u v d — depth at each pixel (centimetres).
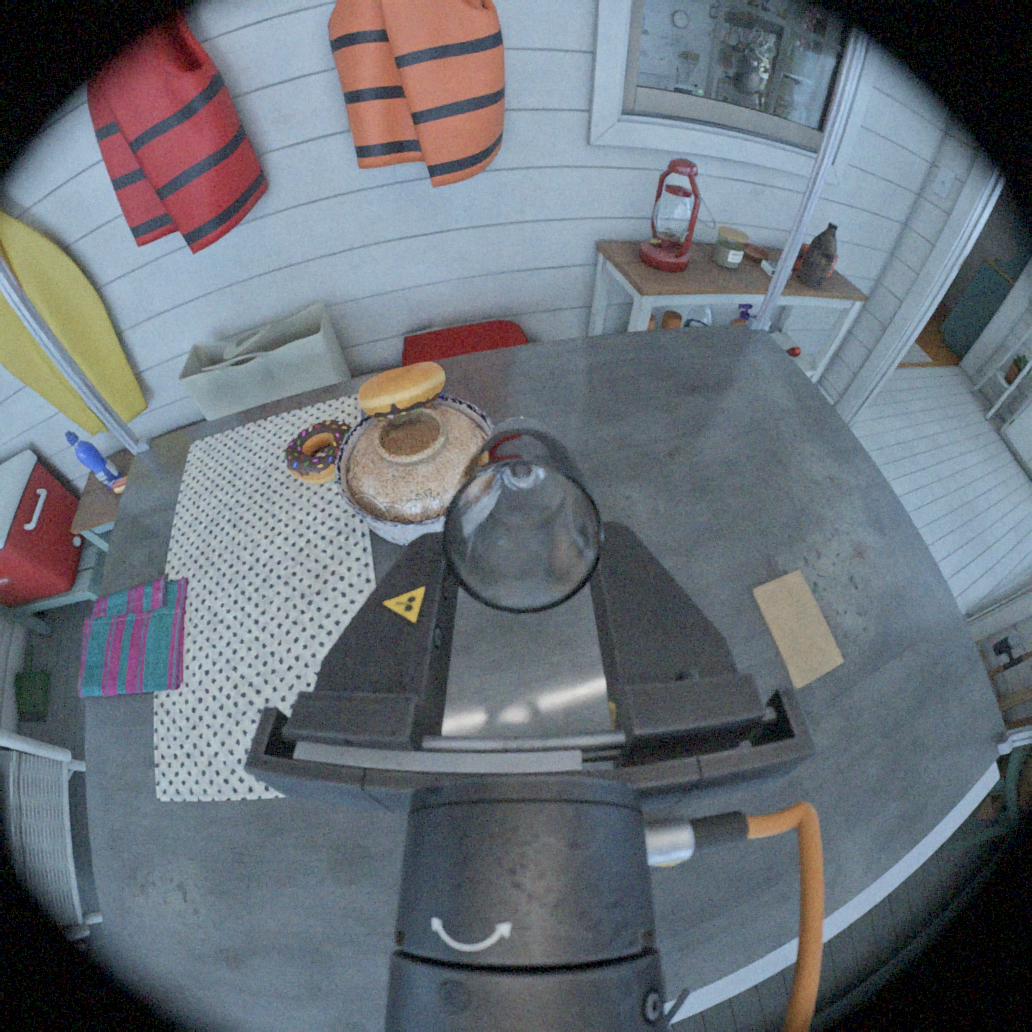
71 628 119.7
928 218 82.2
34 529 85.0
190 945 23.2
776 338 127.8
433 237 87.2
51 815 63.1
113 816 29.6
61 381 69.5
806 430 57.1
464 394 60.9
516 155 73.6
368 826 32.7
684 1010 21.3
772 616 41.9
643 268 87.1
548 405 59.3
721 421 57.7
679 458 54.1
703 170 80.6
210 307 83.3
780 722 9.0
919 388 187.5
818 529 47.9
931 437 165.2
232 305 85.3
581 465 53.6
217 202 54.0
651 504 50.4
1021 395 158.5
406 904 6.1
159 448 58.5
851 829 28.8
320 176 67.2
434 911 5.6
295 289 88.1
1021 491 145.6
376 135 55.3
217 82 37.7
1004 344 161.3
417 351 102.1
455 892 5.7
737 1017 56.3
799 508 49.6
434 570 14.3
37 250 46.3
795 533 47.7
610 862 6.2
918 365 201.2
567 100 63.6
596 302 108.4
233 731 36.4
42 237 45.4
